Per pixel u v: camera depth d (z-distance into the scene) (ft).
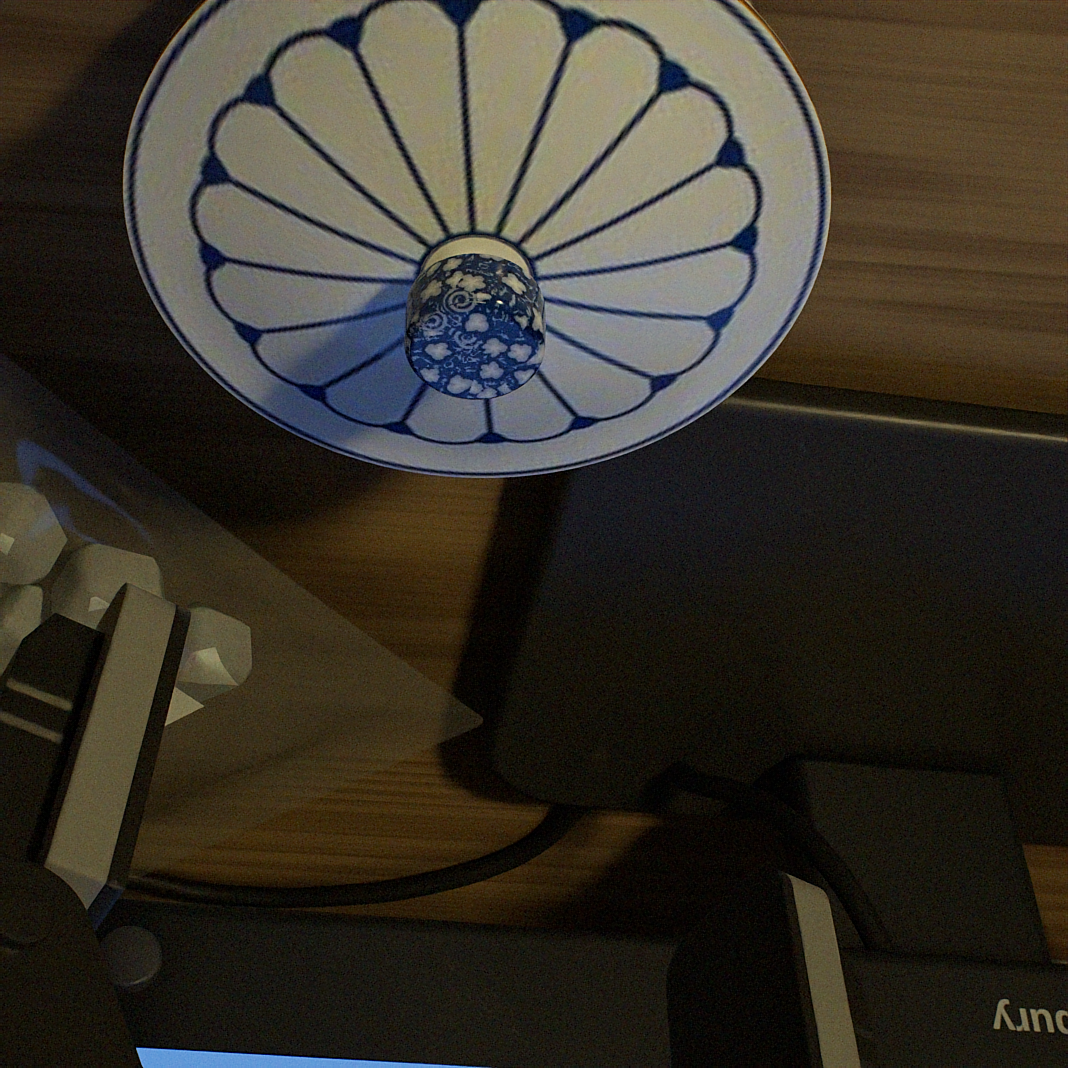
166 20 1.114
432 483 1.446
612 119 0.867
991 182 1.210
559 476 1.367
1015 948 1.534
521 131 0.865
